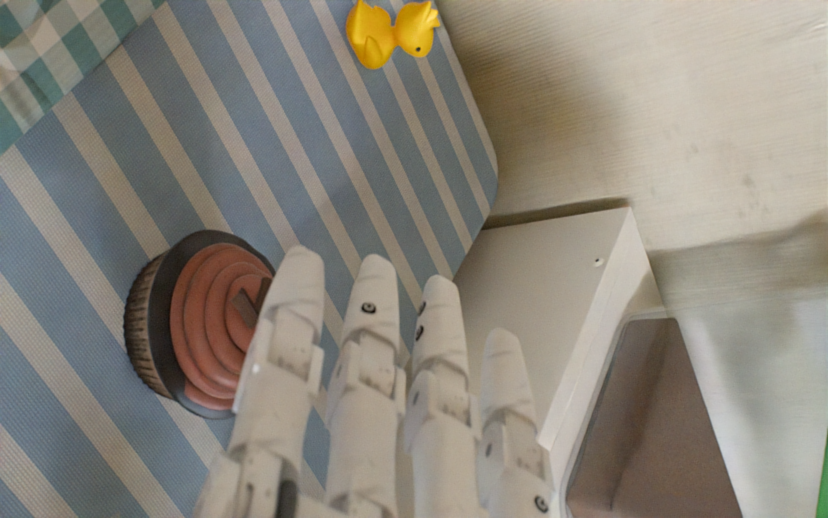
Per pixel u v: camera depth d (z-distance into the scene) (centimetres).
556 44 49.5
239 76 36.5
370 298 18.0
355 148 42.3
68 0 29.4
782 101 44.1
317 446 38.8
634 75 47.9
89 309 30.1
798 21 41.2
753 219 49.3
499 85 53.6
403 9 40.5
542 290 49.6
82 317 29.9
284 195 38.2
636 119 49.5
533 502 16.2
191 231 33.9
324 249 40.0
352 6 42.8
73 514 29.1
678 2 43.9
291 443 13.4
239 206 36.0
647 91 48.0
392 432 15.3
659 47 46.0
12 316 27.9
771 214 48.4
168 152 33.3
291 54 39.1
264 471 12.6
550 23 48.9
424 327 19.0
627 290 49.8
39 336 28.6
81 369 29.7
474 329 50.5
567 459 42.5
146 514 31.4
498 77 53.2
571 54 49.3
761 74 43.8
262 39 37.7
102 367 30.4
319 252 39.7
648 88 47.9
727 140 47.1
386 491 13.8
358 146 42.5
